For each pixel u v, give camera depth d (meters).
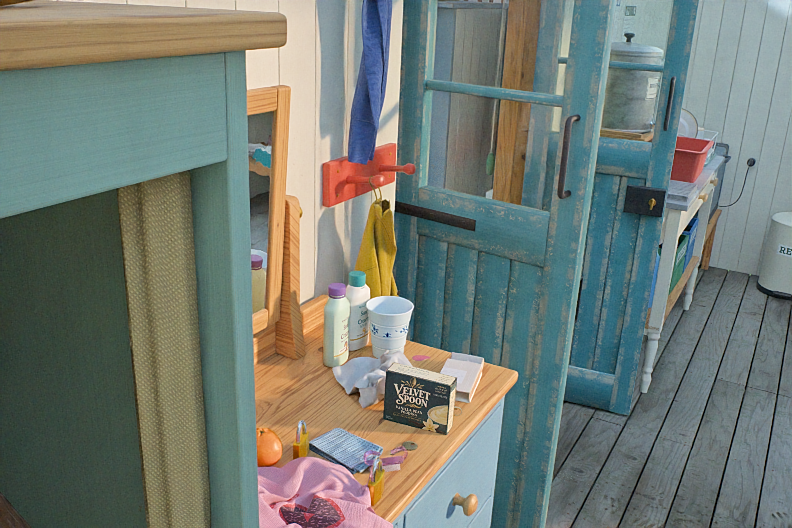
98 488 0.625
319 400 1.259
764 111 4.103
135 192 0.423
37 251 0.570
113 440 0.592
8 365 0.640
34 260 0.576
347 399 1.266
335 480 0.998
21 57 0.295
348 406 1.245
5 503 0.451
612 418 2.828
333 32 1.417
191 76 0.405
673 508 2.337
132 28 0.339
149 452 0.479
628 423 2.799
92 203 0.521
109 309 0.546
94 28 0.322
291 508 0.952
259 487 0.960
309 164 1.439
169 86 0.393
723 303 3.948
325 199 1.497
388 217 1.501
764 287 4.104
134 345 0.450
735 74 4.122
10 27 0.288
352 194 1.566
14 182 0.325
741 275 4.365
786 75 3.997
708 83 4.205
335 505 0.958
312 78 1.390
